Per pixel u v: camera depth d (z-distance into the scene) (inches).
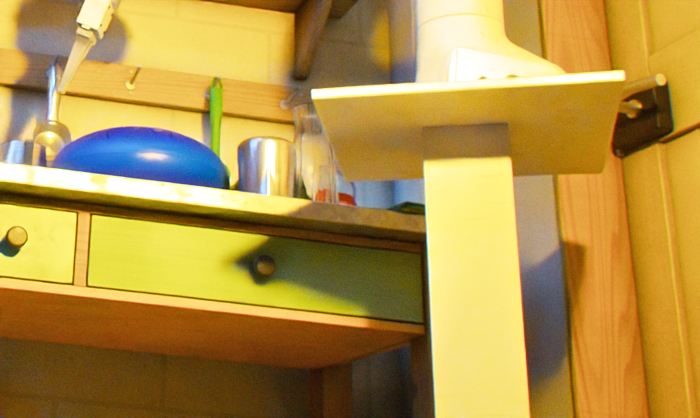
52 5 93.29
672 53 67.71
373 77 95.53
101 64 91.06
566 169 61.70
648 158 68.56
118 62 92.44
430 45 59.22
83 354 83.96
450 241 55.10
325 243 68.51
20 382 82.58
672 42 68.52
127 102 91.05
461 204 55.53
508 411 51.55
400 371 87.14
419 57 59.96
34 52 91.62
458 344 53.31
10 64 89.87
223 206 66.19
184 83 91.60
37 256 65.56
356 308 67.40
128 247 66.56
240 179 70.46
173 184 66.19
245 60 94.25
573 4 74.35
